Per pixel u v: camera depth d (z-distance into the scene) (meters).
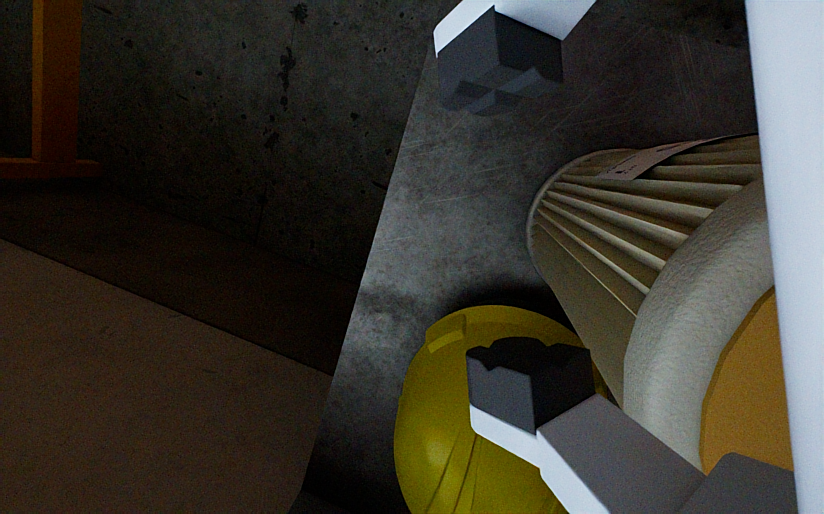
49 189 1.365
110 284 0.923
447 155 0.371
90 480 0.494
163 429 0.596
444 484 0.265
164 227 1.353
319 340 0.966
